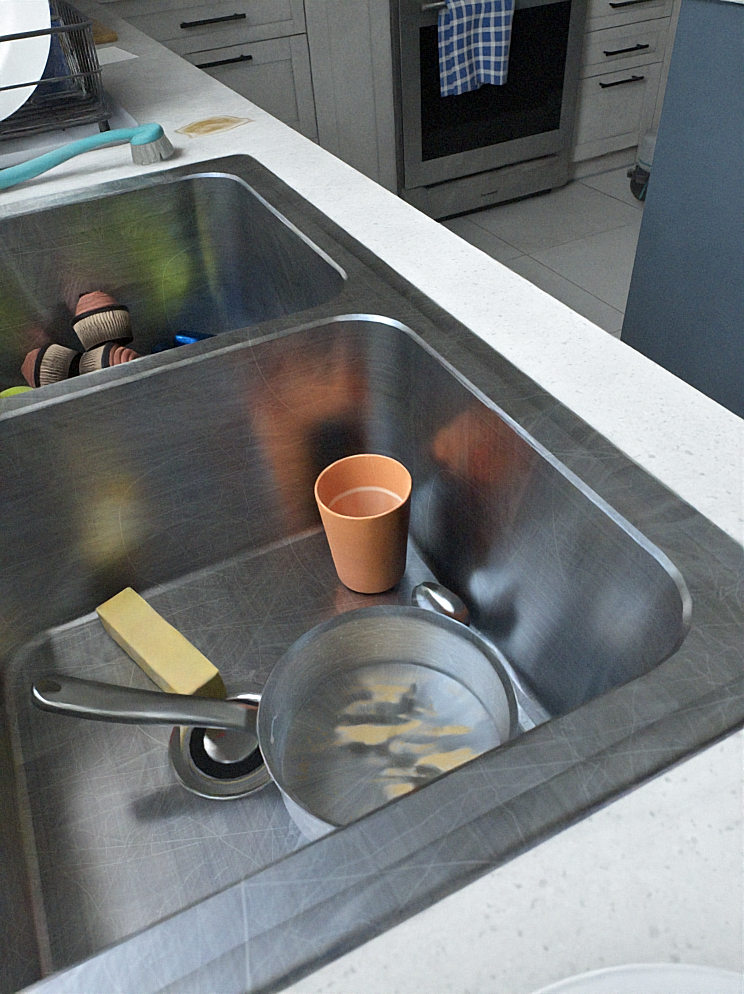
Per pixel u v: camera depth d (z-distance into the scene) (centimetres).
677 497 38.5
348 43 241.1
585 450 42.1
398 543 57.1
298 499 63.9
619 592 39.7
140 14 211.2
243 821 47.2
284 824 46.8
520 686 53.0
